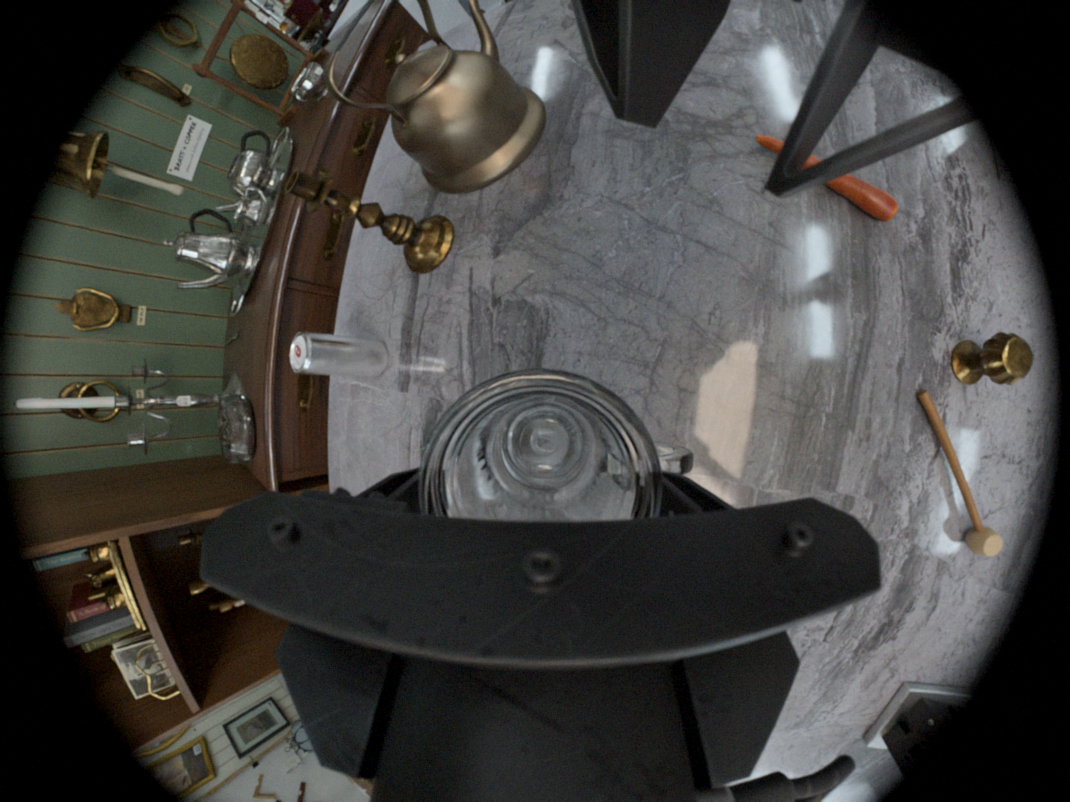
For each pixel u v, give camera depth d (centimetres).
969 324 14.0
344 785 88.3
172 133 35.6
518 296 36.8
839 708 18.2
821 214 21.2
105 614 27.2
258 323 50.0
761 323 25.6
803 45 17.5
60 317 25.9
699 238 27.7
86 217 26.1
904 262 17.2
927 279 16.1
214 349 63.4
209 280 47.6
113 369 37.9
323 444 62.8
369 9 42.6
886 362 19.3
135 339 42.1
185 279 51.5
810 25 16.3
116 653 22.4
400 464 46.2
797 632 22.5
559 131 33.6
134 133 28.4
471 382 39.9
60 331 26.3
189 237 40.2
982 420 13.5
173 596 47.9
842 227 20.3
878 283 19.0
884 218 16.8
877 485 19.7
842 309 21.4
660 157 28.5
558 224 34.4
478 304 39.3
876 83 14.6
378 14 40.4
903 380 18.3
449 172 36.6
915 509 17.2
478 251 39.2
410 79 23.4
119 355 38.9
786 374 24.6
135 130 28.3
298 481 65.3
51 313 24.2
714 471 28.1
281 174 50.8
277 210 47.9
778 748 20.8
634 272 31.0
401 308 45.4
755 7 18.8
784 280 24.1
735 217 25.7
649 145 28.9
